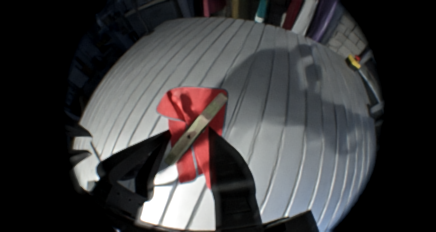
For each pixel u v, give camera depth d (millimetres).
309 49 338
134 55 382
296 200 137
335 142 173
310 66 279
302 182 151
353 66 265
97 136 212
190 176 171
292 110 217
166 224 126
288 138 192
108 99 274
